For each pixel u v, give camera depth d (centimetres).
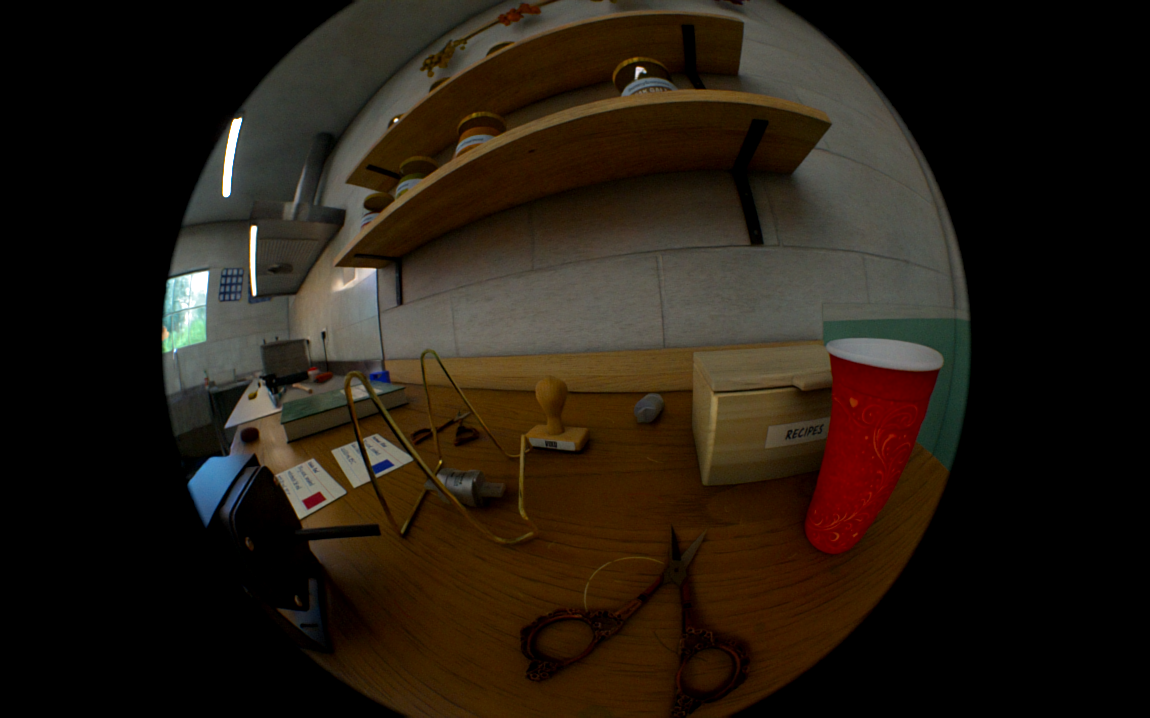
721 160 27.3
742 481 13.7
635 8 21.3
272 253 62.8
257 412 27.9
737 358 18.4
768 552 7.1
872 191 14.8
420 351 60.8
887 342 5.6
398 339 64.6
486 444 26.2
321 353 104.3
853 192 18.4
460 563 9.9
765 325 32.2
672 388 37.6
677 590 7.2
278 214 42.6
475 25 39.9
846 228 21.7
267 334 143.0
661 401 28.8
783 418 12.3
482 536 12.5
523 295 47.0
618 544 11.4
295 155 73.4
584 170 33.8
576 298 43.3
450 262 52.9
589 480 18.5
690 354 36.0
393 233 43.3
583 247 41.6
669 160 29.9
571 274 43.0
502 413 36.2
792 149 18.1
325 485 13.9
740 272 32.7
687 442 21.9
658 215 36.2
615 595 7.8
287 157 67.3
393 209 34.2
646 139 25.1
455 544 11.4
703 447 16.3
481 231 48.7
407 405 41.8
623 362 40.1
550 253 43.9
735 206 31.0
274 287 102.2
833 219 22.9
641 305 39.5
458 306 53.4
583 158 30.3
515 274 47.0
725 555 8.4
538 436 24.3
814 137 13.0
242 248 87.4
